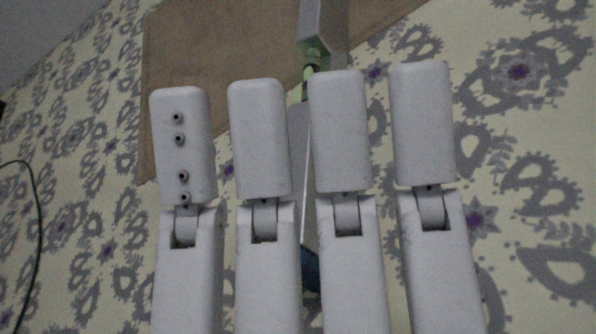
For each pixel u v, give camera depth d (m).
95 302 0.305
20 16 0.599
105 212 0.355
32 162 0.481
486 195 0.197
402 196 0.106
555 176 0.185
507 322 0.168
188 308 0.100
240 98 0.105
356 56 0.288
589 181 0.177
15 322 0.345
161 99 0.107
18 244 0.406
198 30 0.425
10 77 0.656
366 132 0.105
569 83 0.202
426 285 0.096
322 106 0.103
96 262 0.328
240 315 0.098
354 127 0.103
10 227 0.431
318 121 0.104
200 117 0.108
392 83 0.104
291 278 0.100
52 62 0.616
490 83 0.224
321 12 0.265
